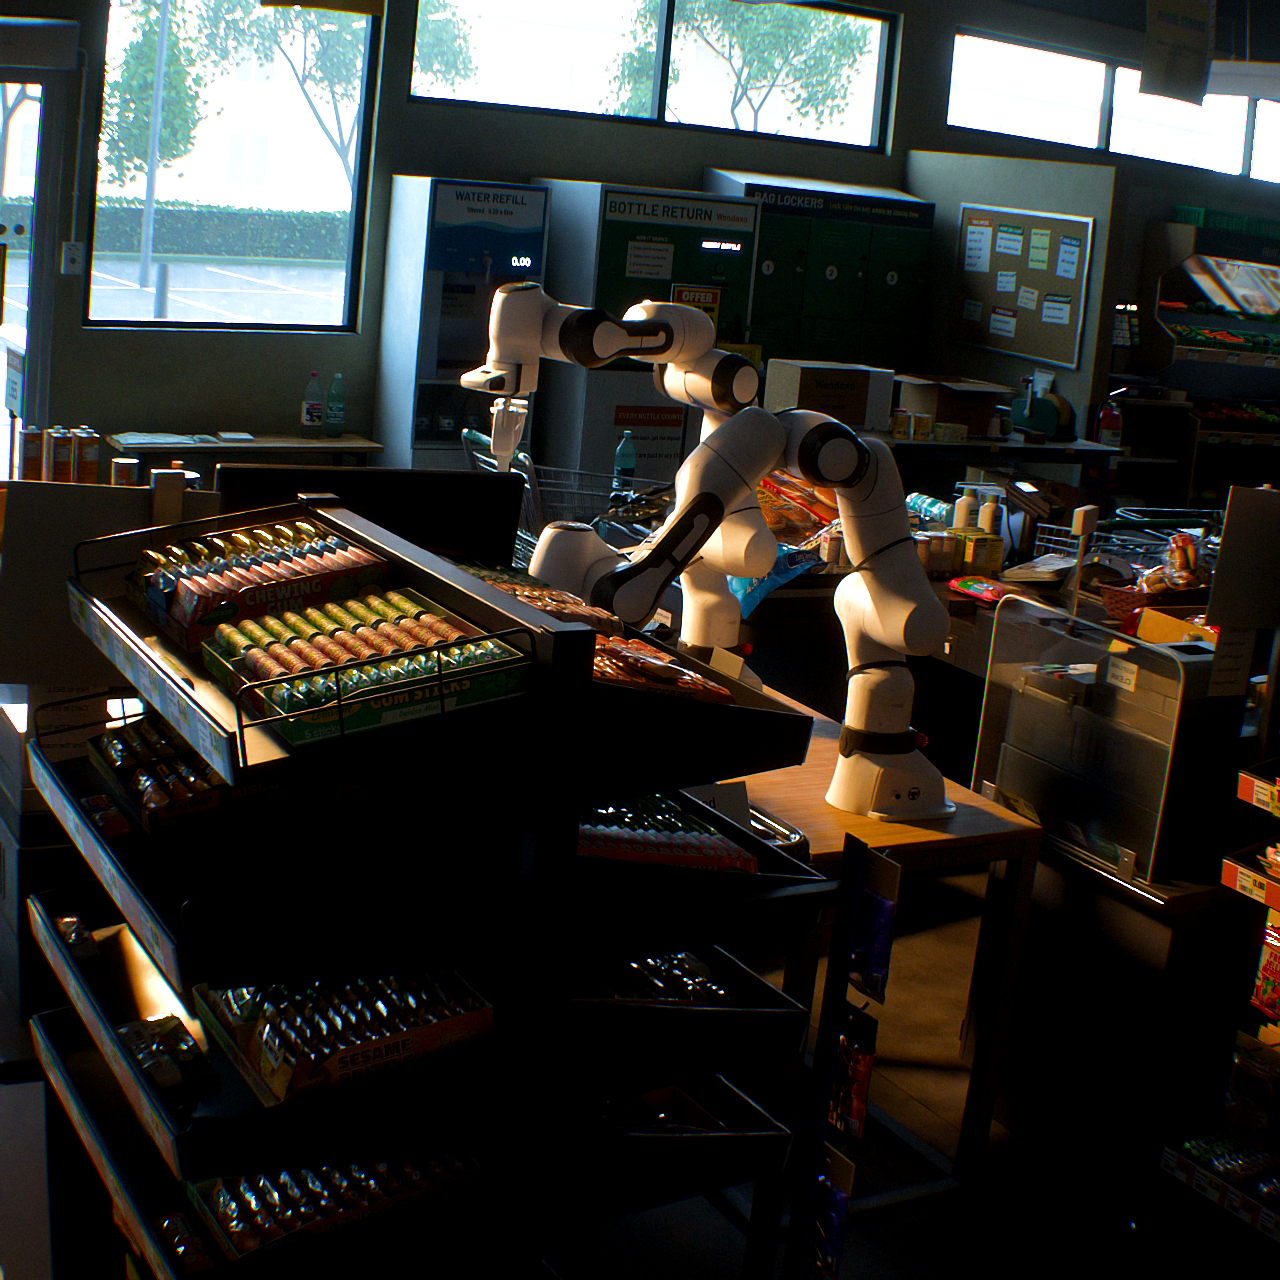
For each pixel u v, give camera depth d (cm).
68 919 217.9
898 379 845.5
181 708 174.6
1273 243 1199.0
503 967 187.1
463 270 922.8
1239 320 1257.3
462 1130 184.6
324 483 238.1
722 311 966.8
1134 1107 350.4
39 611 225.1
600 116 999.7
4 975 252.4
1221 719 344.8
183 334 913.4
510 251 932.3
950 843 310.4
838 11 1054.0
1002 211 1016.1
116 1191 191.7
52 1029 225.9
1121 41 1151.3
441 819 198.7
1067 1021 367.2
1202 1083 359.0
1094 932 360.2
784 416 305.0
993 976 326.1
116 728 219.1
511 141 971.3
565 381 955.2
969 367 1051.5
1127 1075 352.1
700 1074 197.5
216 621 196.0
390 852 173.0
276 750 167.4
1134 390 1148.5
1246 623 329.8
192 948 171.2
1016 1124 384.0
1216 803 349.3
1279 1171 330.8
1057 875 369.3
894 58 1078.1
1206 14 422.4
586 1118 197.2
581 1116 197.7
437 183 904.6
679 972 205.0
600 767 181.8
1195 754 342.8
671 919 185.4
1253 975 358.1
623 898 187.0
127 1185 188.6
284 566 205.0
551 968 180.7
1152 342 1200.2
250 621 190.8
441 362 952.9
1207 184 1216.0
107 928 219.2
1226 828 352.7
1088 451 854.5
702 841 198.2
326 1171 191.0
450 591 191.6
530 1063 182.3
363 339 960.0
